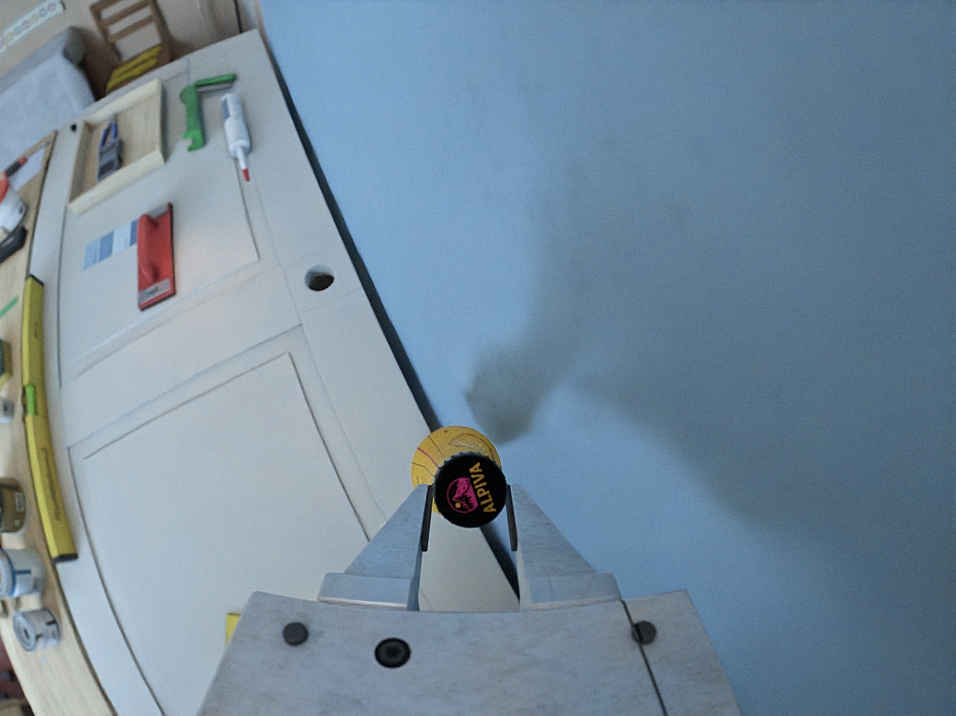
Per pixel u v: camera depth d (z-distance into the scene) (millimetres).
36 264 548
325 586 98
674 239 97
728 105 63
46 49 814
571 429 205
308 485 530
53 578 380
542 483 283
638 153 94
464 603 506
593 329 152
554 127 119
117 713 336
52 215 590
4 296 506
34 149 642
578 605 93
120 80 1205
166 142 694
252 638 71
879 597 56
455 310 305
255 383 563
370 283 692
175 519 476
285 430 549
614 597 94
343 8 236
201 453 516
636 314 125
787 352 76
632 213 107
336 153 508
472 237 220
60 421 473
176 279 595
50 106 963
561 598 95
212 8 1403
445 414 531
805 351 70
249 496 510
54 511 400
